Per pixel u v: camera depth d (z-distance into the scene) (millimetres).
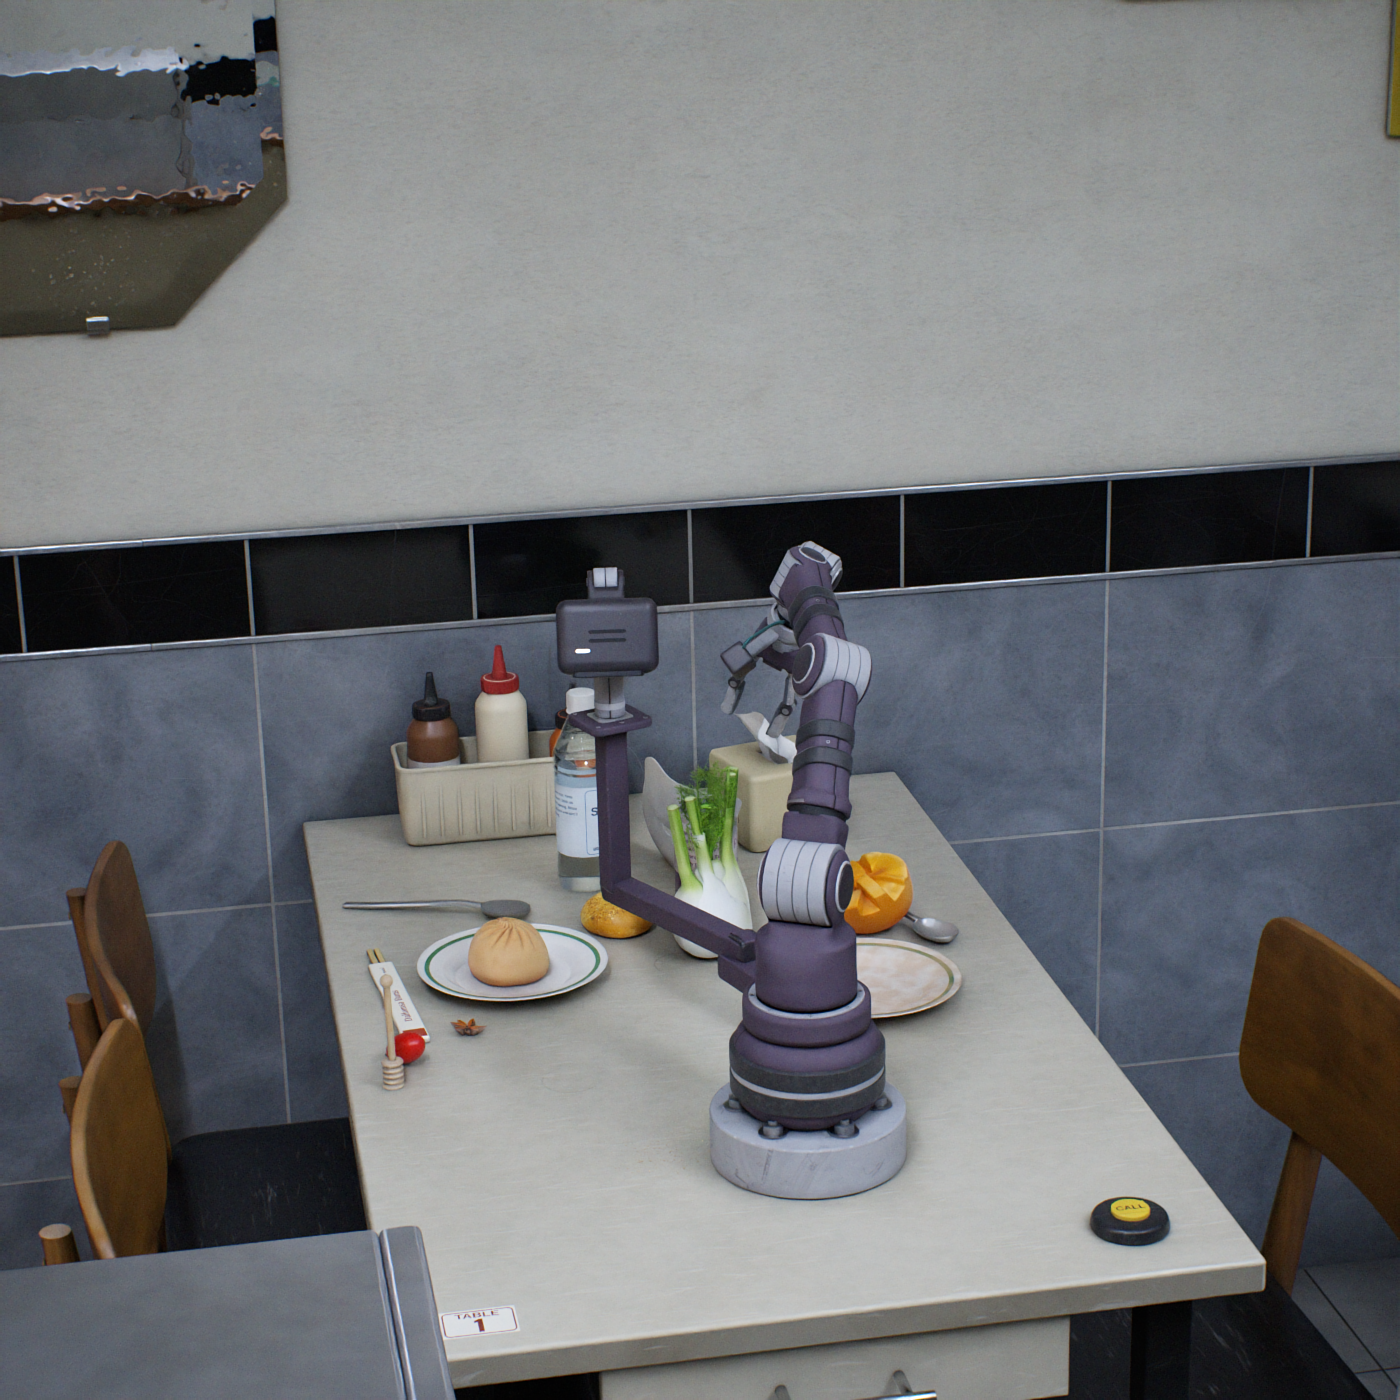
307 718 3289
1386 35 3293
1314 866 3595
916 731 3437
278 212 3118
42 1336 1011
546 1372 2227
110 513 3182
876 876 2967
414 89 3105
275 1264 1056
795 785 2453
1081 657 3448
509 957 2841
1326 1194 3745
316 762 3307
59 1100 3373
